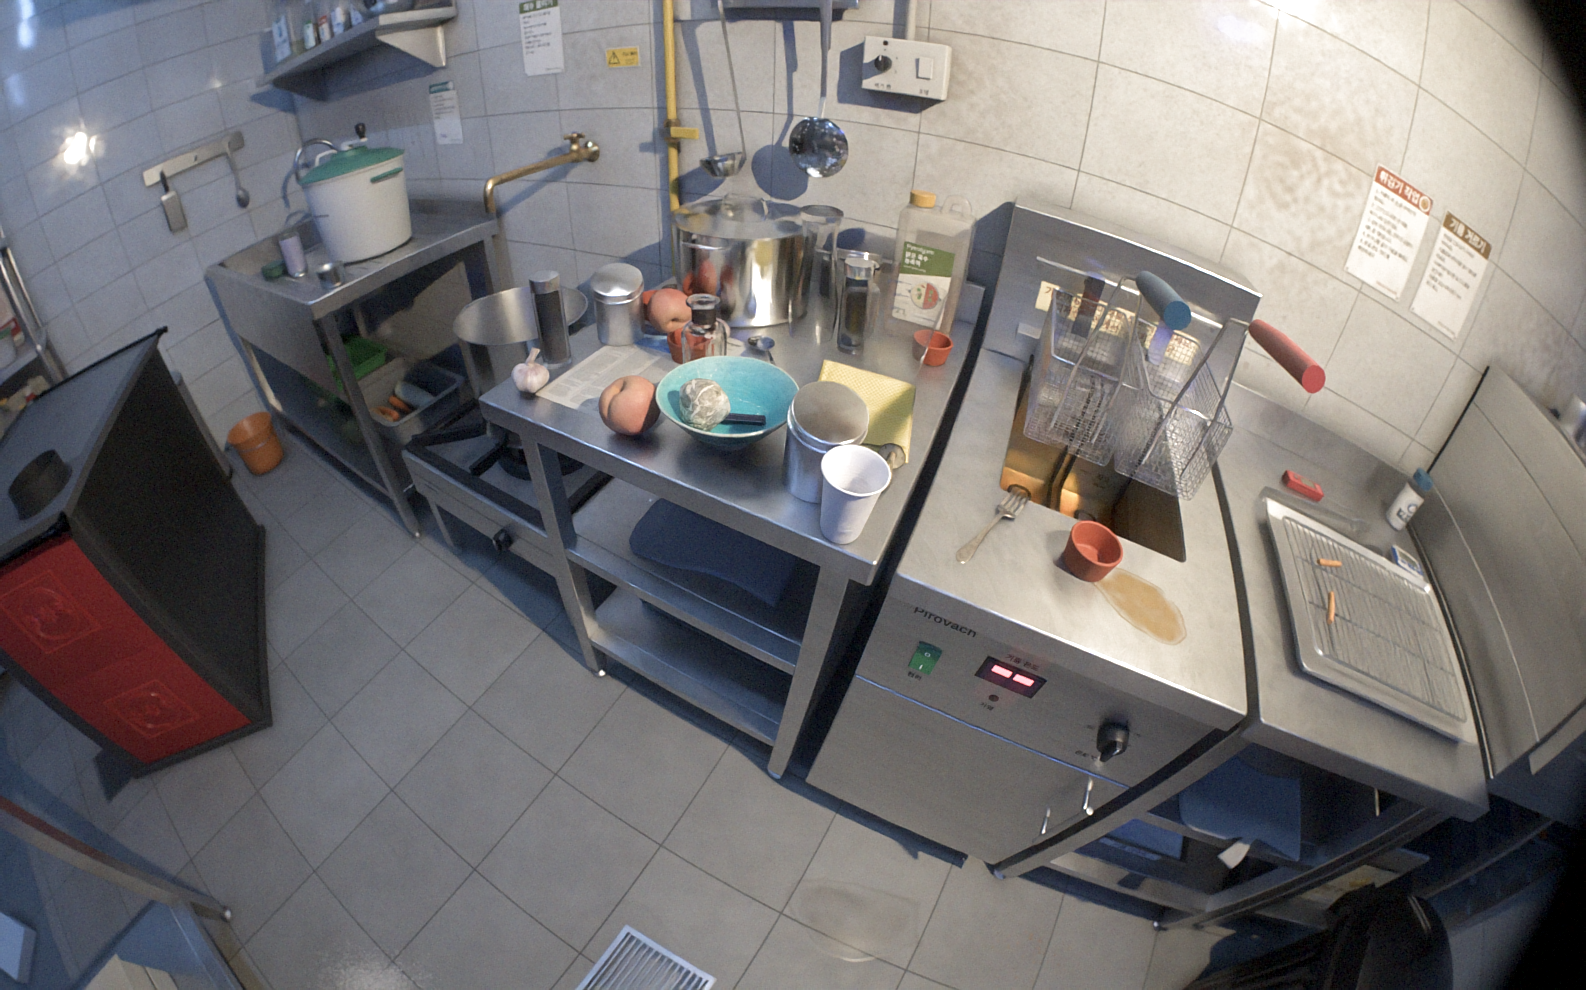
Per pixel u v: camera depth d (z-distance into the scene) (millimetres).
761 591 950
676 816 1114
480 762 1203
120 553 818
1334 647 384
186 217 1644
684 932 914
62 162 1061
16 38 634
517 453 1519
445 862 1006
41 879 648
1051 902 860
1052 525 594
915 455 698
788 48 888
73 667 778
